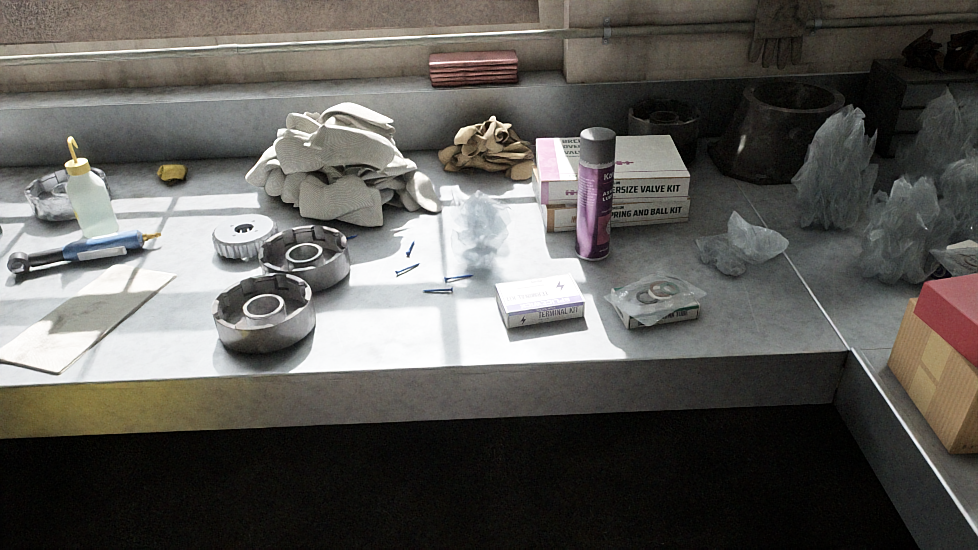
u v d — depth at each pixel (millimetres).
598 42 1795
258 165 1648
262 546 2013
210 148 1899
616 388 1241
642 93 1847
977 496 958
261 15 1872
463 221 1600
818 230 1518
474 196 1693
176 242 1568
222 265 1486
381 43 1760
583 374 1222
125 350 1270
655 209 1543
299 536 2036
